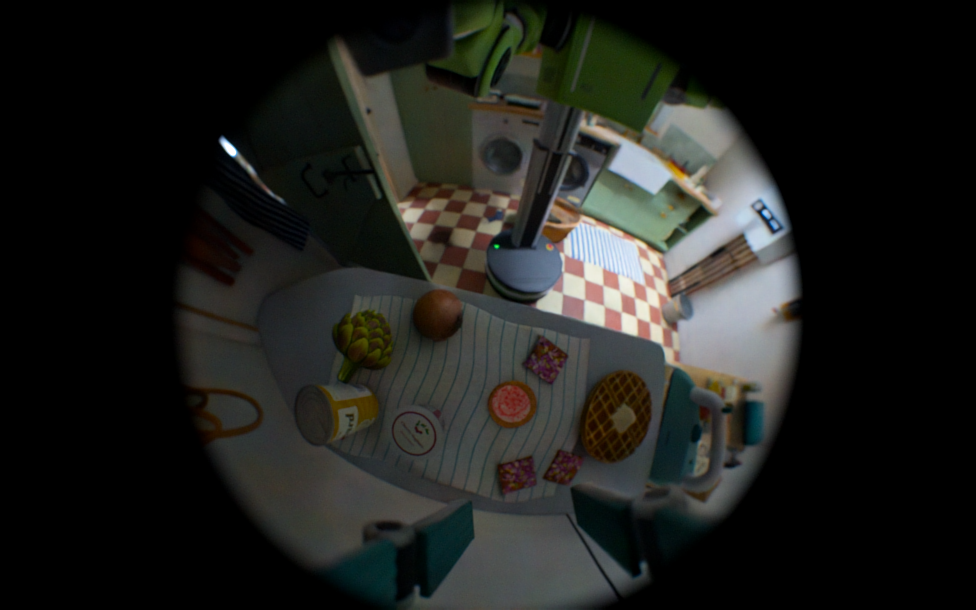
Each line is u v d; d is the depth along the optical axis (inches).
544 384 10.15
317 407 5.23
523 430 9.19
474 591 2.72
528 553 5.45
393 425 6.74
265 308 10.56
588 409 9.05
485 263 48.66
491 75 3.53
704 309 37.63
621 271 55.69
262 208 13.09
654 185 36.53
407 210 60.63
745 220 15.98
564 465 8.10
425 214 59.81
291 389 8.62
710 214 32.02
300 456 7.32
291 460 6.34
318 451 9.20
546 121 15.45
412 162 55.81
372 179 11.13
